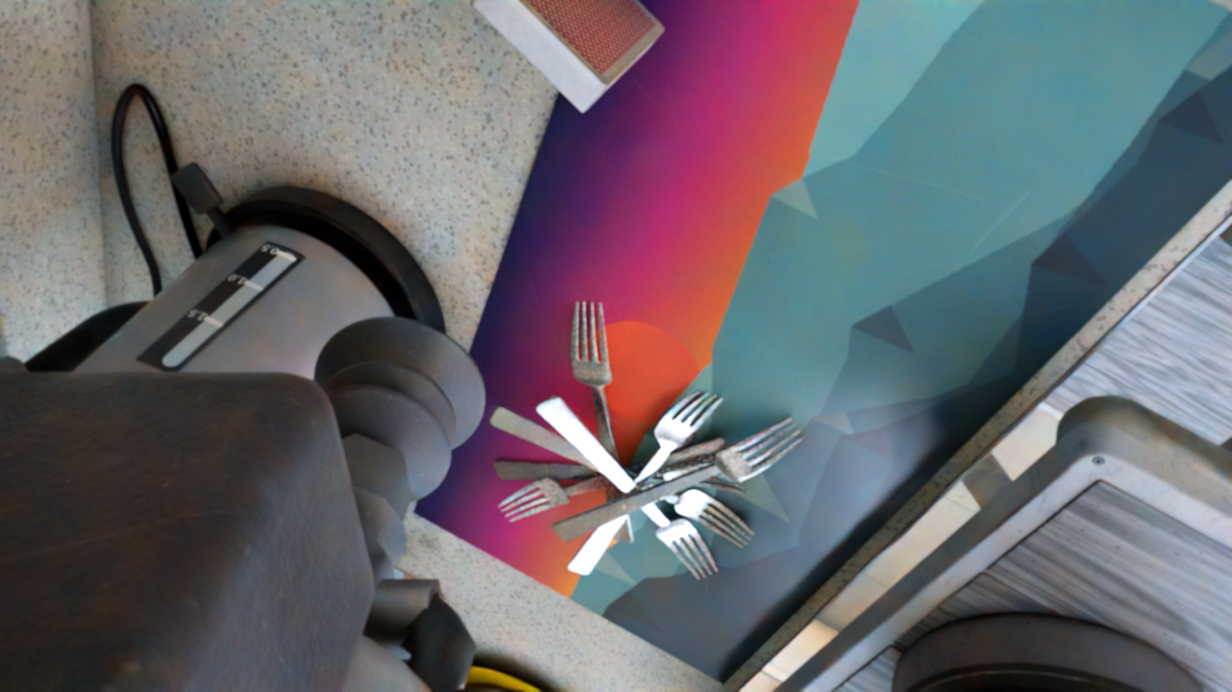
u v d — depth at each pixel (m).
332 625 0.054
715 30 0.404
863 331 0.468
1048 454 0.425
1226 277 1.125
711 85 0.420
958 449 0.491
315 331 0.491
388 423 0.107
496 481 0.648
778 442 0.533
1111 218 0.392
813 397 0.505
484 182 0.500
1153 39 0.347
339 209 0.534
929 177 0.409
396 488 0.101
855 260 0.446
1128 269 0.402
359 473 0.099
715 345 0.508
